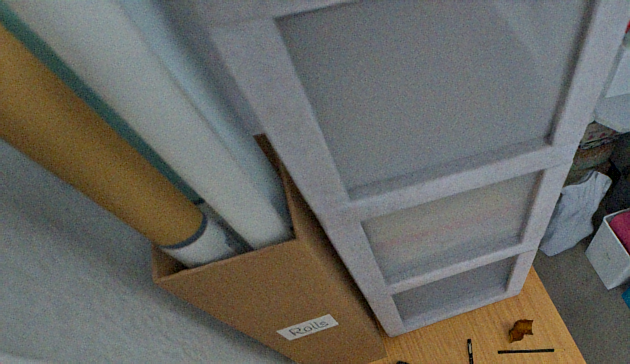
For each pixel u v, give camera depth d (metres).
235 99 0.881
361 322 0.528
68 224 0.268
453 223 0.509
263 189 0.367
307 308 0.435
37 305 0.224
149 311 0.320
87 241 0.280
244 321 0.410
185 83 0.261
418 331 0.746
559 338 0.743
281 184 0.389
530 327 0.748
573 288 1.839
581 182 1.520
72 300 0.249
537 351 0.723
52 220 0.256
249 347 0.483
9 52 0.174
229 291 0.351
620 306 1.800
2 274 0.210
